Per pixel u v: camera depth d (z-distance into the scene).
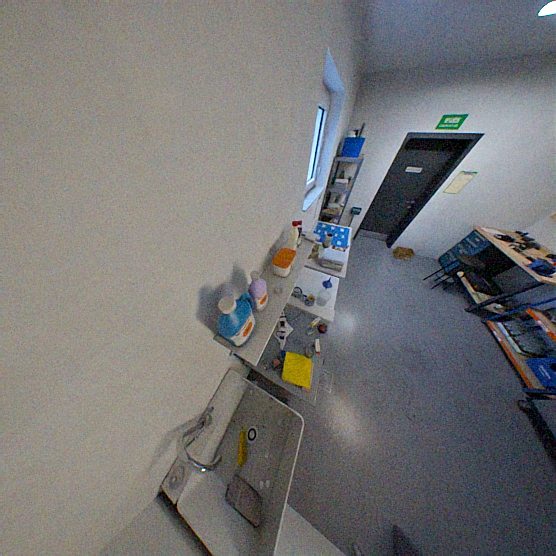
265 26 0.329
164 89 0.212
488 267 2.290
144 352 0.331
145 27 0.175
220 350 0.715
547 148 1.644
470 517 0.946
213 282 0.487
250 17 0.290
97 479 0.320
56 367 0.204
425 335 1.871
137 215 0.236
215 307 0.548
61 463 0.246
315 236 1.113
